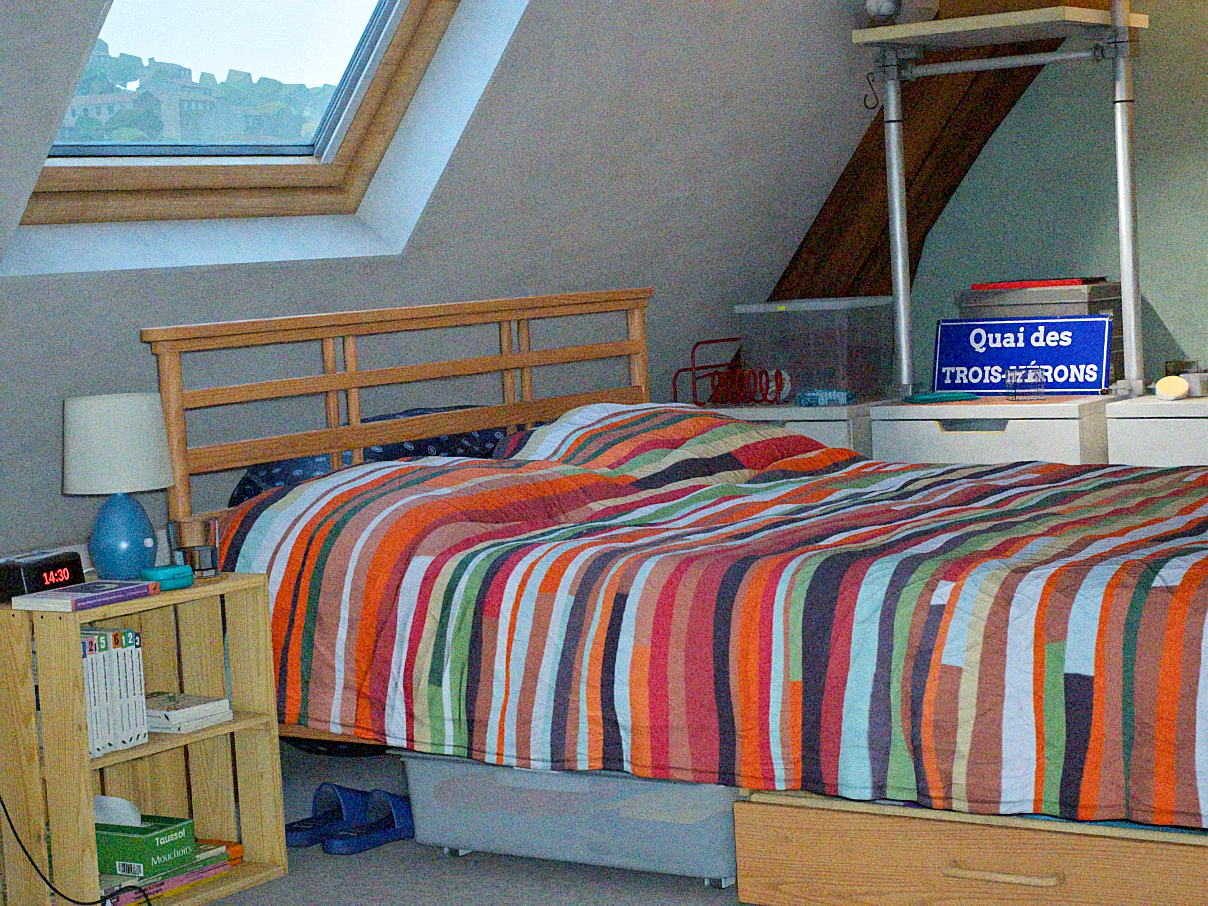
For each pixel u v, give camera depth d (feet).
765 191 20.943
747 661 11.560
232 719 13.084
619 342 17.372
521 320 16.495
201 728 12.865
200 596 12.727
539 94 17.416
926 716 10.951
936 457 19.653
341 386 14.963
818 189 21.662
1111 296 20.160
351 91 17.030
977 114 20.983
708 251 20.898
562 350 16.814
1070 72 20.585
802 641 11.427
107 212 15.645
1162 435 18.529
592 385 20.948
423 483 13.881
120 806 12.773
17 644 12.289
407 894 12.720
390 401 18.677
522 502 13.875
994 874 10.949
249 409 17.337
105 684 12.352
